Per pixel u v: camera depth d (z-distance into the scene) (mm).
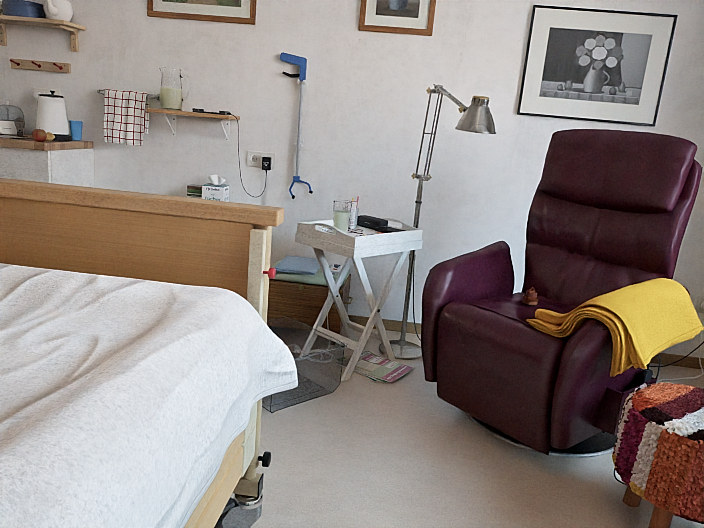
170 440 828
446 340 2176
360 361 2736
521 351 1921
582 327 1811
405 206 3072
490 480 1905
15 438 652
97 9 3031
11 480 577
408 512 1709
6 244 1417
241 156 3114
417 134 2984
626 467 1682
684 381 2884
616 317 1756
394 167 3034
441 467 1954
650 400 1697
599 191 2260
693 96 2797
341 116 3008
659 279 1981
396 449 2038
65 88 3143
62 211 1381
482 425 2232
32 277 1218
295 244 3187
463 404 2191
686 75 2781
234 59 3007
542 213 2457
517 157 2953
